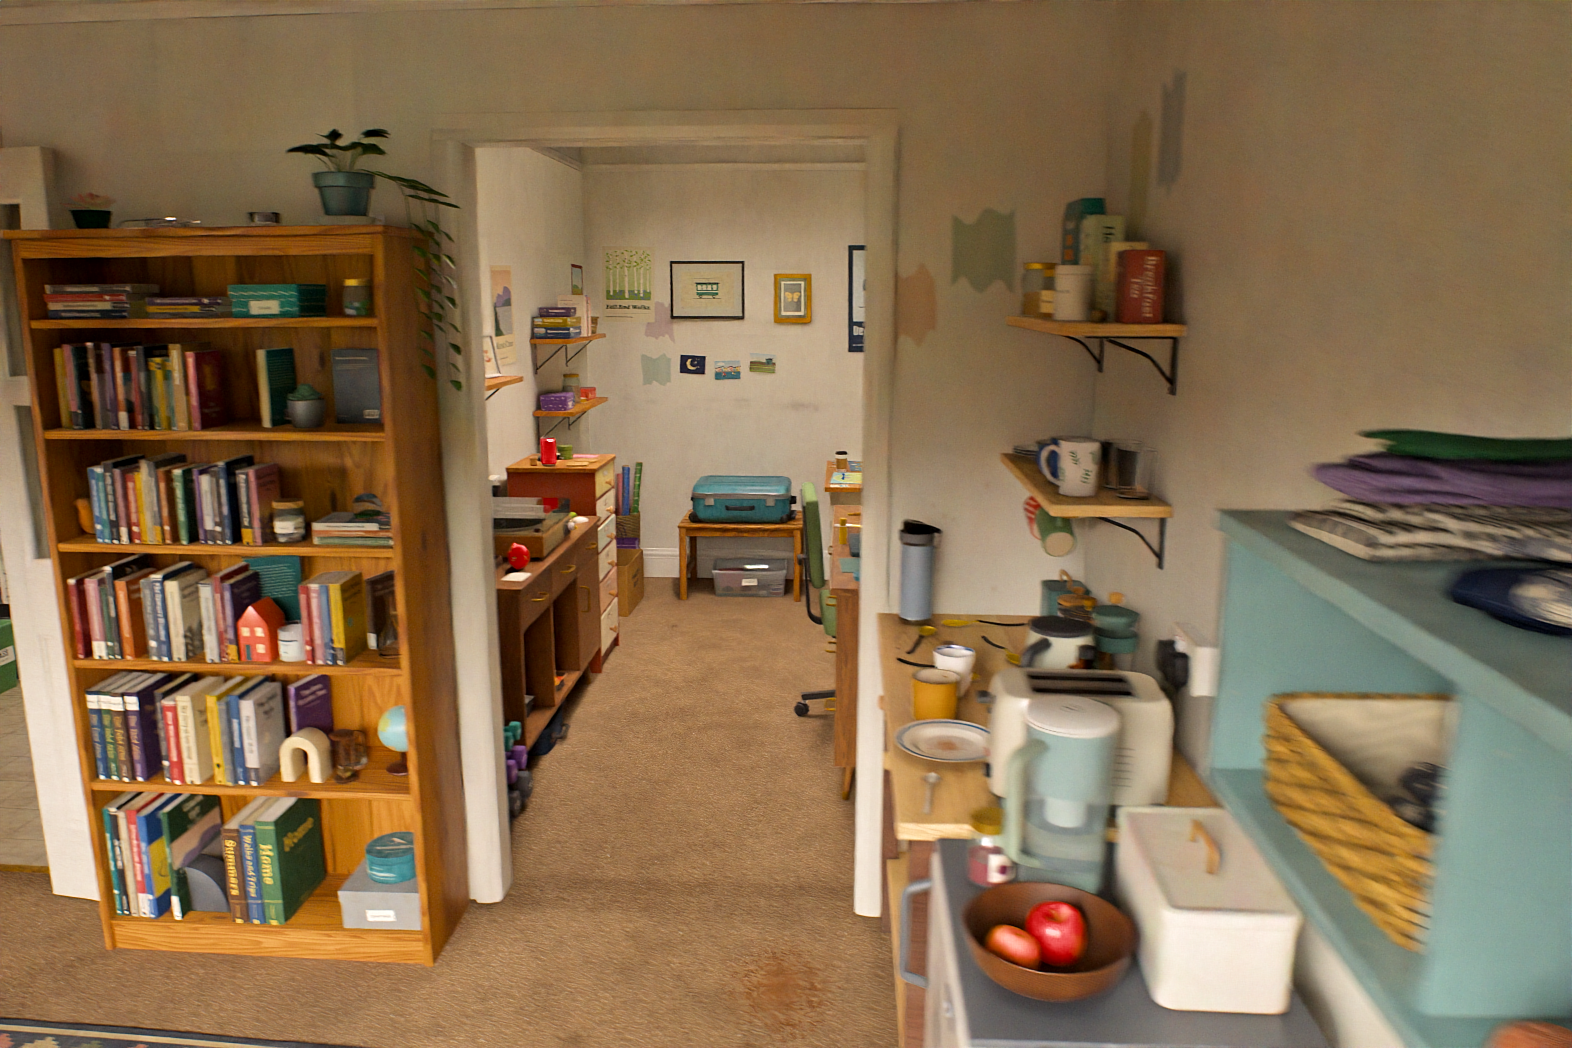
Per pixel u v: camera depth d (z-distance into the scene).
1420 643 0.613
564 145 2.739
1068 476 2.127
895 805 1.765
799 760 4.018
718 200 6.177
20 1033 2.477
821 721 4.384
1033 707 1.502
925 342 2.709
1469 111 1.070
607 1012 2.596
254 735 2.696
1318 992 1.387
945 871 1.564
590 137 2.650
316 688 2.867
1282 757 0.884
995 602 2.829
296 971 2.742
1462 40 1.081
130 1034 2.484
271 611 2.689
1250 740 0.975
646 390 6.413
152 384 2.528
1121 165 2.455
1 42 2.692
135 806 2.789
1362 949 0.706
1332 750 0.927
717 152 6.125
